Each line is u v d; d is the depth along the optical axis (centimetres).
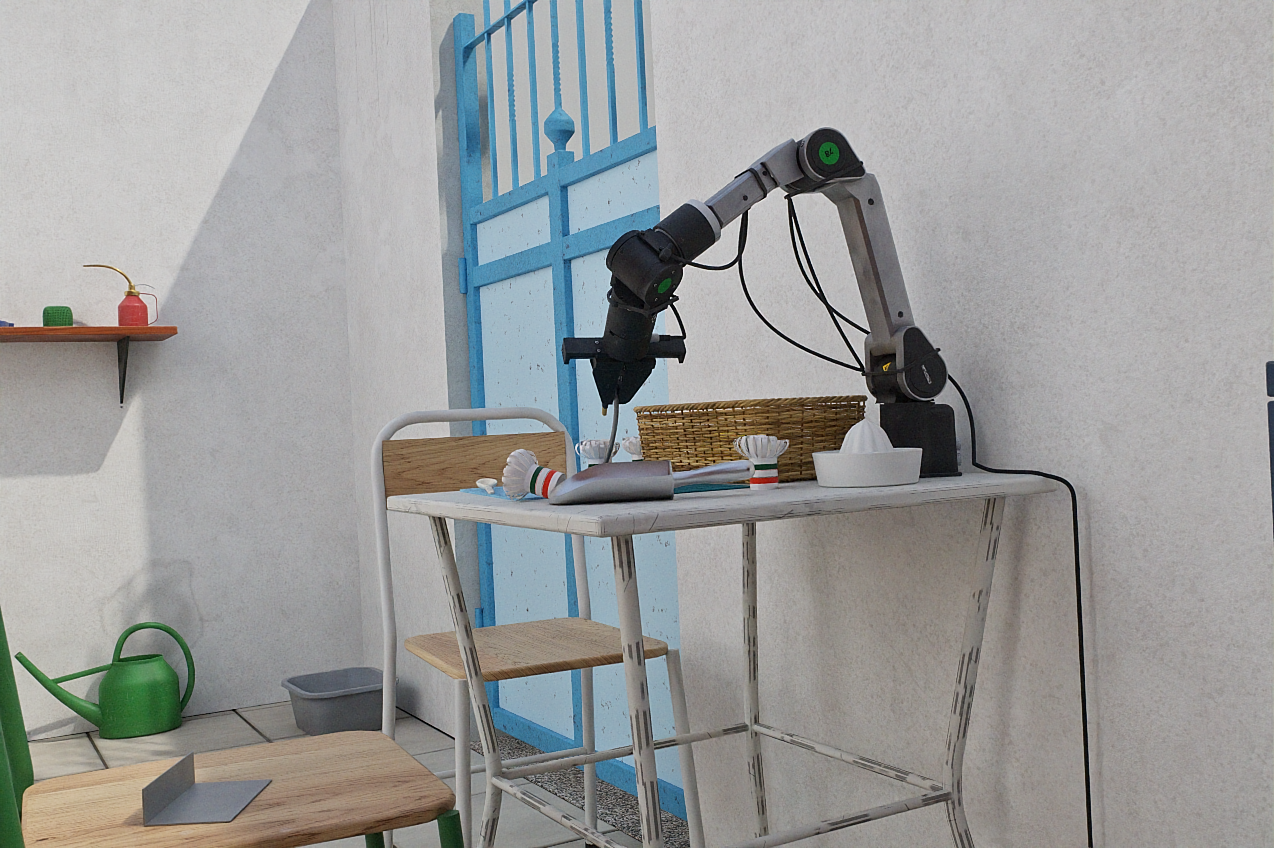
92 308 348.6
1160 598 133.3
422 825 250.1
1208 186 126.3
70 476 344.7
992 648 154.9
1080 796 143.9
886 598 171.8
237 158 369.6
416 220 328.2
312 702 323.4
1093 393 139.9
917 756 167.7
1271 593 122.2
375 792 119.6
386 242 350.1
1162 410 132.1
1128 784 137.9
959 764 143.3
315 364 380.0
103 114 351.2
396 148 339.5
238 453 367.8
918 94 162.2
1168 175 130.3
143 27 357.1
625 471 133.3
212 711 362.4
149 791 113.6
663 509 115.8
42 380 341.8
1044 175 144.7
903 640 169.2
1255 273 122.3
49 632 341.2
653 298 138.5
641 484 126.5
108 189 351.4
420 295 327.9
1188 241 128.6
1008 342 150.5
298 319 377.7
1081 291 140.7
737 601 203.9
